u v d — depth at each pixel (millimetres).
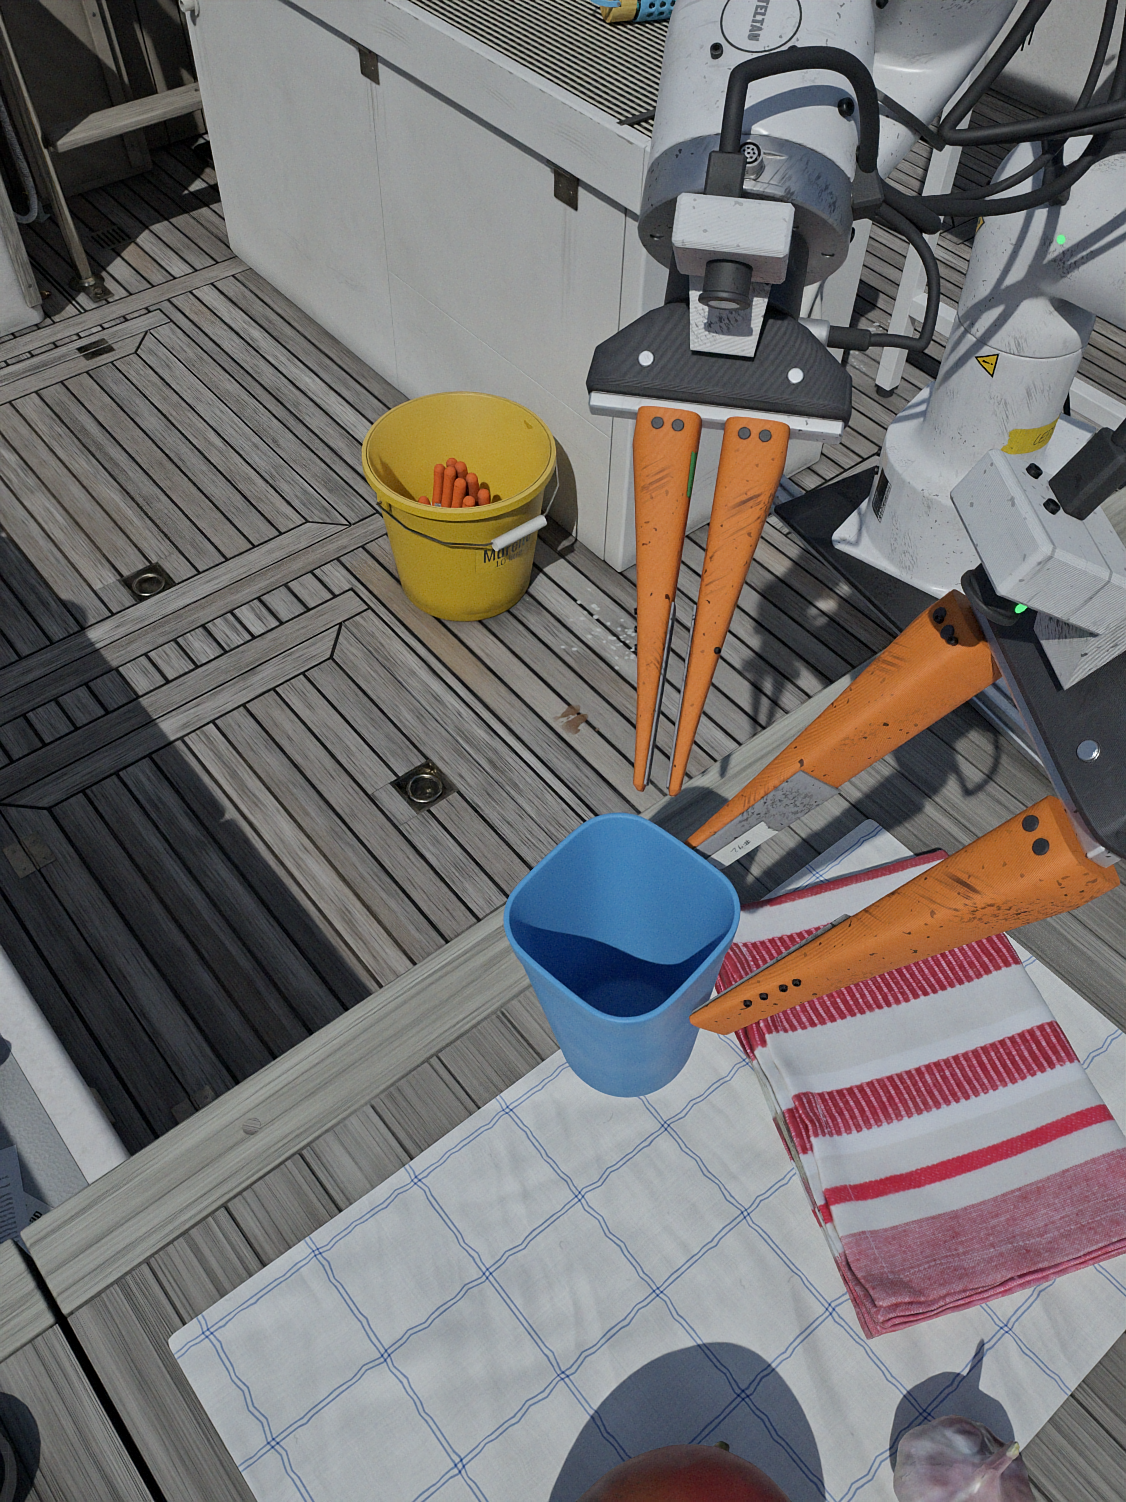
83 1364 575
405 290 2173
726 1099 651
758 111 422
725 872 741
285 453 2256
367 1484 538
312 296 2474
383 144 1997
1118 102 505
